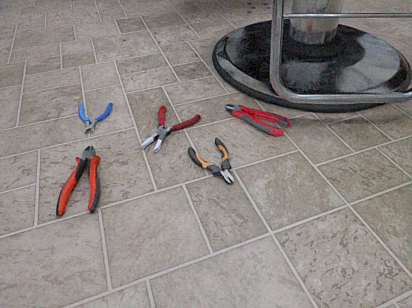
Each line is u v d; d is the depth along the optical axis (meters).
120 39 1.061
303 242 0.478
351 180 0.572
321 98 0.635
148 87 0.824
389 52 0.891
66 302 0.415
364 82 0.767
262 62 0.839
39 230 0.499
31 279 0.439
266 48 0.890
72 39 1.065
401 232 0.490
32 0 1.392
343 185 0.563
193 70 0.892
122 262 0.457
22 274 0.445
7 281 0.437
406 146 0.641
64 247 0.476
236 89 0.813
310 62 0.822
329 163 0.606
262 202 0.536
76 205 0.535
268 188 0.560
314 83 0.762
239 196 0.547
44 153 0.635
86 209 0.529
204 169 0.597
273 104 0.760
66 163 0.613
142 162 0.613
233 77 0.823
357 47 0.890
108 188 0.563
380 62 0.837
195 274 0.442
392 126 0.691
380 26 1.128
